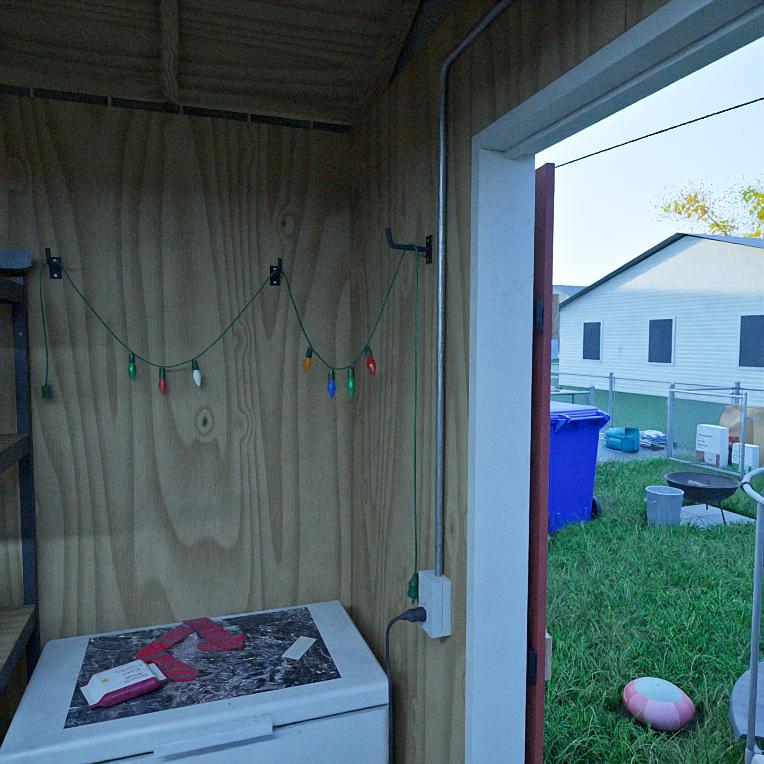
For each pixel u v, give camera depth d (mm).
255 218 1790
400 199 1460
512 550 1156
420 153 1336
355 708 1376
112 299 1680
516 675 1178
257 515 1850
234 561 1836
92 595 1714
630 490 6291
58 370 1649
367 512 1769
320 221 1853
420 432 1369
